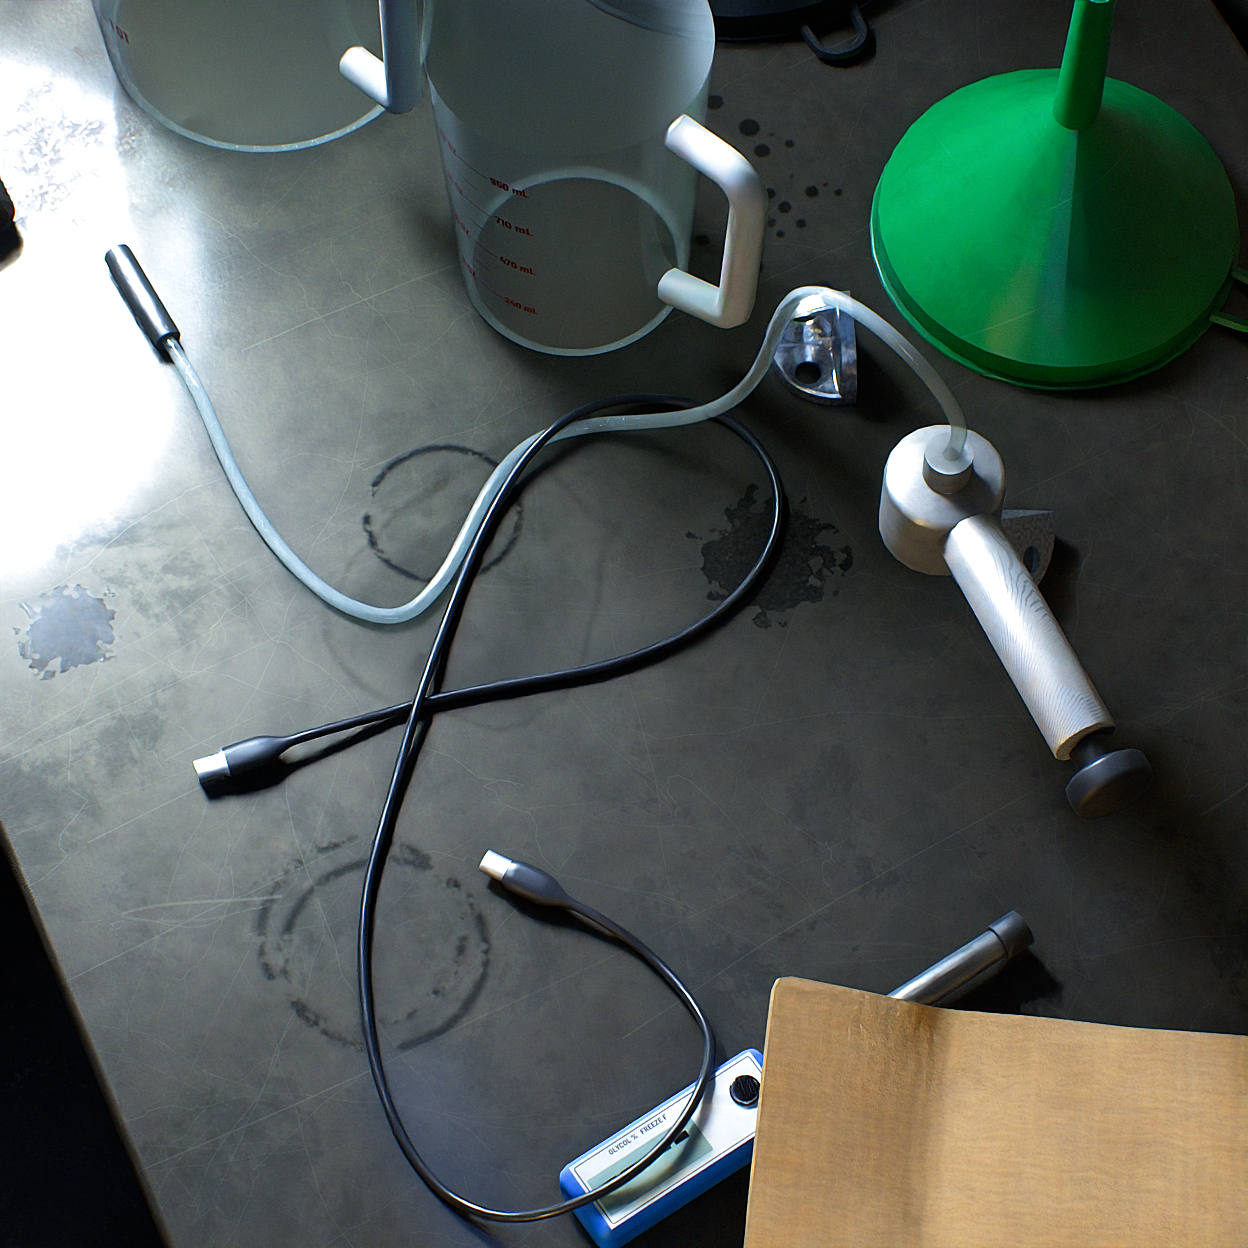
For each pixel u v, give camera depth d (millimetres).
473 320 1522
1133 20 1593
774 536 1470
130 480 1487
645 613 1459
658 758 1429
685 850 1411
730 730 1434
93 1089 2320
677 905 1400
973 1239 1333
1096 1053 1365
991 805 1419
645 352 1515
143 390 1507
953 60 1584
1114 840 1412
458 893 1402
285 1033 1376
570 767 1427
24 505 1482
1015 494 1484
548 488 1485
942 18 1594
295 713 1438
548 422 1500
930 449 1349
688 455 1492
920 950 1391
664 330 1520
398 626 1456
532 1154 1354
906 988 1366
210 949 1392
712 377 1509
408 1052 1372
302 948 1392
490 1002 1382
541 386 1508
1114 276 1484
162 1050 1373
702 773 1426
